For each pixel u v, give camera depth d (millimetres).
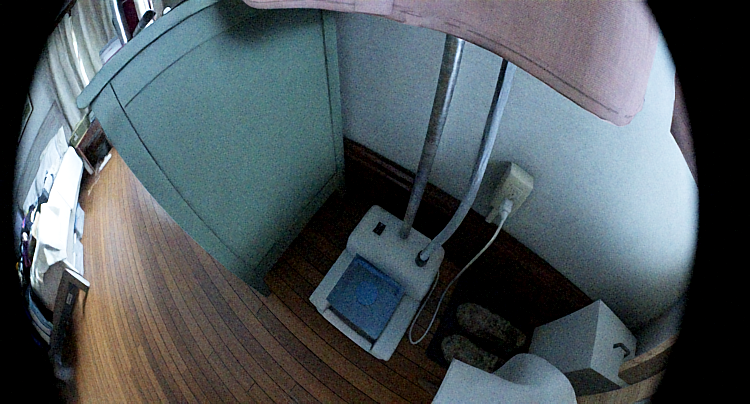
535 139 346
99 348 440
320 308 581
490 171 482
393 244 625
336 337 676
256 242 582
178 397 484
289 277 786
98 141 1385
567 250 415
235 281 771
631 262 218
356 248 632
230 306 718
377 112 603
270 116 437
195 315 684
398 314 566
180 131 270
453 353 586
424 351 639
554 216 404
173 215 309
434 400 276
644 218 155
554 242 441
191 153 308
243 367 603
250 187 479
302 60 429
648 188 128
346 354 646
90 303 566
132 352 524
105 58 139
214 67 271
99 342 461
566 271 448
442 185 627
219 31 238
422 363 618
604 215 274
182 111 258
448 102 292
